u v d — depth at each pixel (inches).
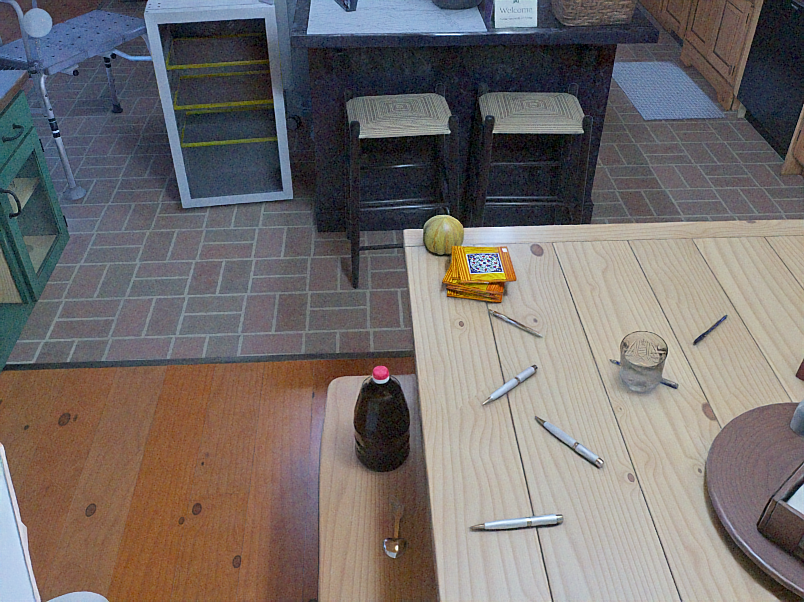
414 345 60.32
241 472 87.66
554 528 46.98
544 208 125.99
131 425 93.16
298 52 139.05
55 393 97.31
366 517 61.81
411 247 70.64
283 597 75.53
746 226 73.72
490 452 51.68
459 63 110.43
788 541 43.59
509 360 58.79
